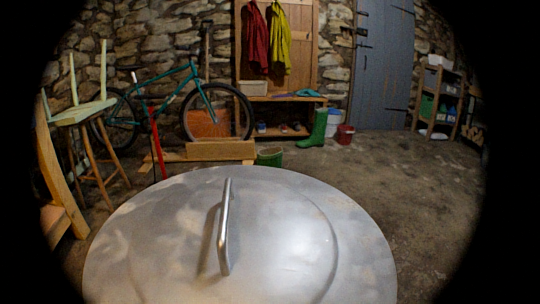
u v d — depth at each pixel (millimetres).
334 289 178
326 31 1969
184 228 245
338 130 1991
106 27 1572
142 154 1827
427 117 2167
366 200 1216
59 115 829
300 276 189
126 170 1547
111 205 1054
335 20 1894
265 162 1001
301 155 1808
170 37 1898
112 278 175
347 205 324
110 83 1874
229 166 457
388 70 2119
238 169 432
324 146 1984
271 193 322
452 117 2022
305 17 1836
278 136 2217
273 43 1822
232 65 2090
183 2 1733
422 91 2283
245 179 363
